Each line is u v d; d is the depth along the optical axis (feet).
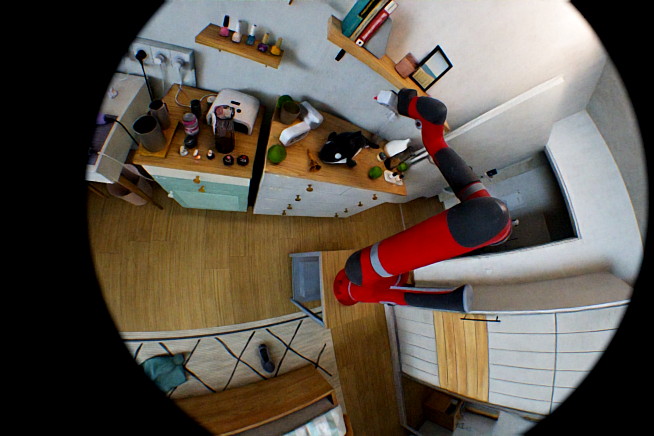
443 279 5.962
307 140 2.338
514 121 2.572
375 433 3.193
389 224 7.256
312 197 3.105
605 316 1.196
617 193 1.955
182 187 1.799
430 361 3.958
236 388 1.993
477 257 5.119
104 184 1.401
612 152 2.000
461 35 1.571
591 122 2.423
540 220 11.290
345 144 2.424
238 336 2.600
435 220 1.092
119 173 0.970
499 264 4.474
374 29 1.218
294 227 4.486
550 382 1.510
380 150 3.546
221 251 3.048
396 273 1.291
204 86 1.657
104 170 0.723
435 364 3.808
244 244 3.461
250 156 1.990
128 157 1.863
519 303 2.819
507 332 2.659
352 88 2.430
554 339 1.834
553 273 3.138
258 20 1.157
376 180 3.124
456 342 3.539
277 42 1.353
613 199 2.041
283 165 1.973
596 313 1.353
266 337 2.983
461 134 3.007
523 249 3.993
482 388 2.578
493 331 2.913
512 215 8.217
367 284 1.552
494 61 1.895
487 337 2.983
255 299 3.197
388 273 1.314
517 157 4.419
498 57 1.811
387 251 1.274
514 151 3.862
